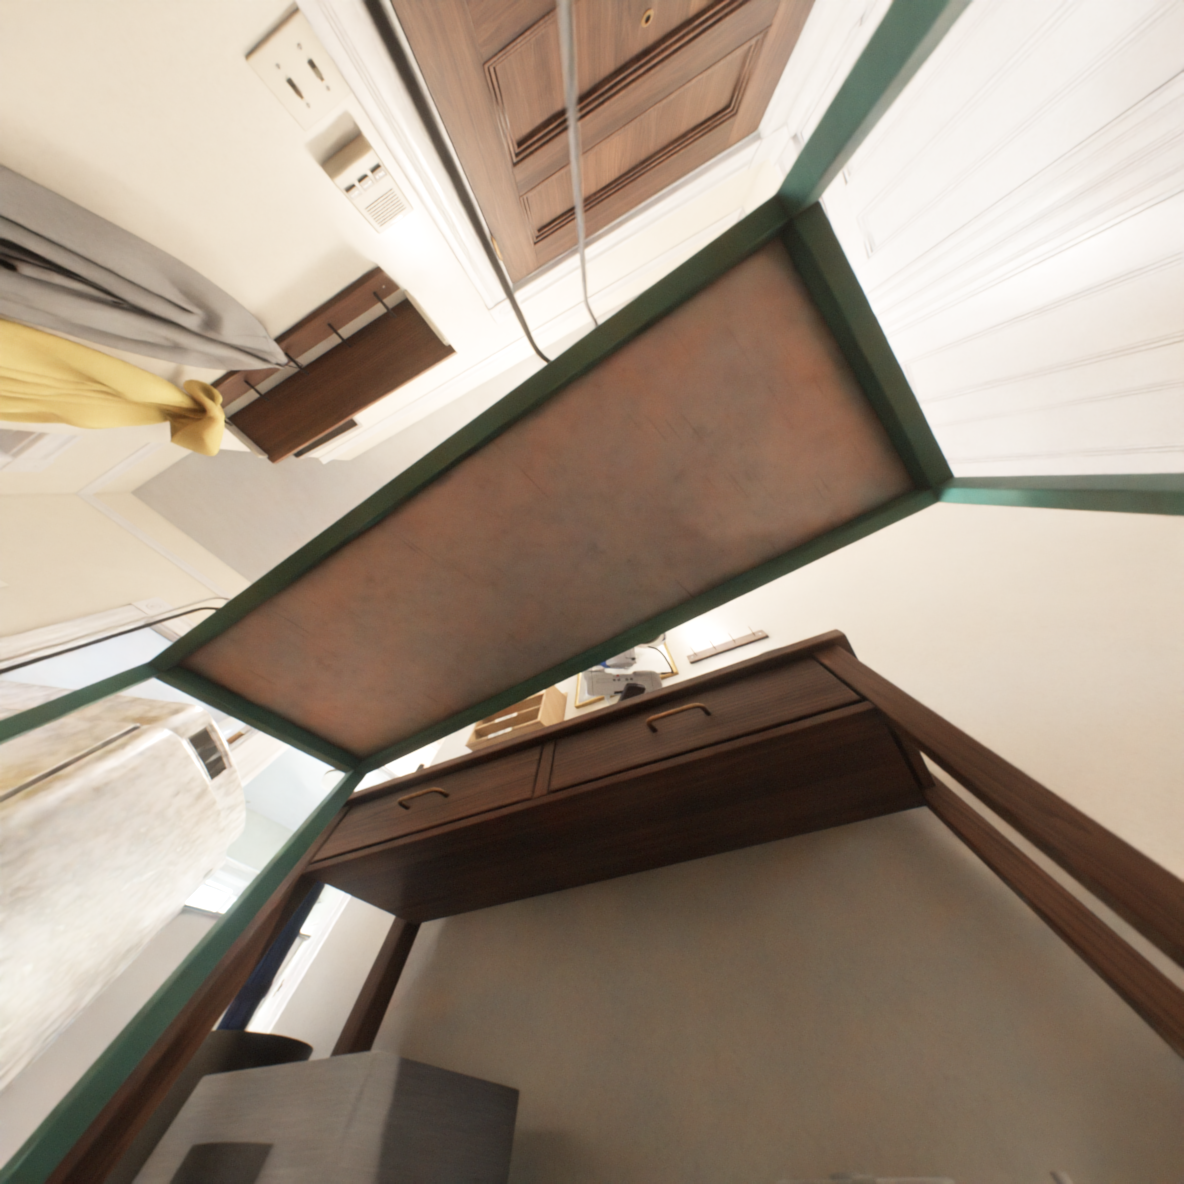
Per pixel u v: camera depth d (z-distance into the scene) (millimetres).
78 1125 315
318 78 568
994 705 662
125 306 715
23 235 527
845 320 362
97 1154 359
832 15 848
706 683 586
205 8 465
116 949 757
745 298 375
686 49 788
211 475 2218
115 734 734
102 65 470
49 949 625
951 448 1364
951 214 931
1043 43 675
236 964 499
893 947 450
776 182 1285
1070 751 551
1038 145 745
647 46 760
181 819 812
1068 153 719
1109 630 696
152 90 508
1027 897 390
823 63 945
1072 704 608
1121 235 726
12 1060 632
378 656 596
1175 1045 293
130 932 775
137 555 2098
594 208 1116
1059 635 731
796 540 499
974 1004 388
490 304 1306
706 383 411
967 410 1211
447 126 720
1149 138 627
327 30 516
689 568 520
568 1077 469
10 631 1548
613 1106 431
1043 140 736
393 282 1009
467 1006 590
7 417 809
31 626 1605
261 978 586
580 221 258
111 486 2121
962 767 329
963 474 1375
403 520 487
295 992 745
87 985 724
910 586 1079
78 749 689
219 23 480
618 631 571
